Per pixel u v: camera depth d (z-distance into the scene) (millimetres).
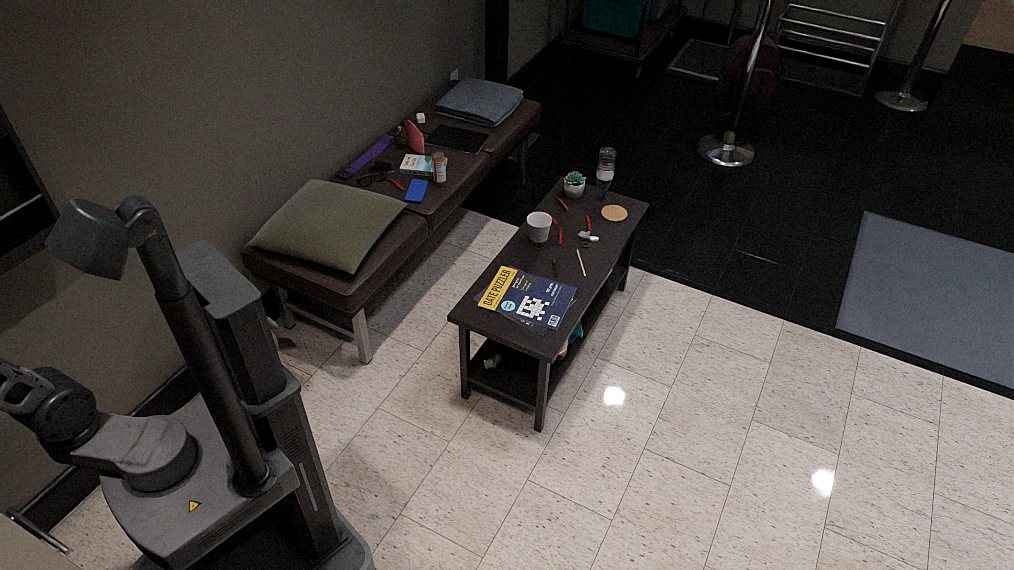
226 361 1300
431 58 3206
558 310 2235
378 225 2424
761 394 2580
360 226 2373
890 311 2900
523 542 2142
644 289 2978
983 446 2434
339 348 2698
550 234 2528
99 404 2161
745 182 3575
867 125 4019
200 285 1237
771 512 2233
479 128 3052
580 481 2300
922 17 4121
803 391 2594
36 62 1642
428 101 3217
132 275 2105
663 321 2842
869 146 3854
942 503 2269
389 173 2787
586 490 2276
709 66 4404
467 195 2873
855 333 2802
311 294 2372
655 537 2163
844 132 3958
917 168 3704
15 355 1851
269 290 2717
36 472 2038
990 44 4865
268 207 2551
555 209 2638
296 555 1841
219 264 1278
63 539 2118
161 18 1896
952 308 2924
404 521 2184
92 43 1748
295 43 2387
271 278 2439
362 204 2445
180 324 1033
